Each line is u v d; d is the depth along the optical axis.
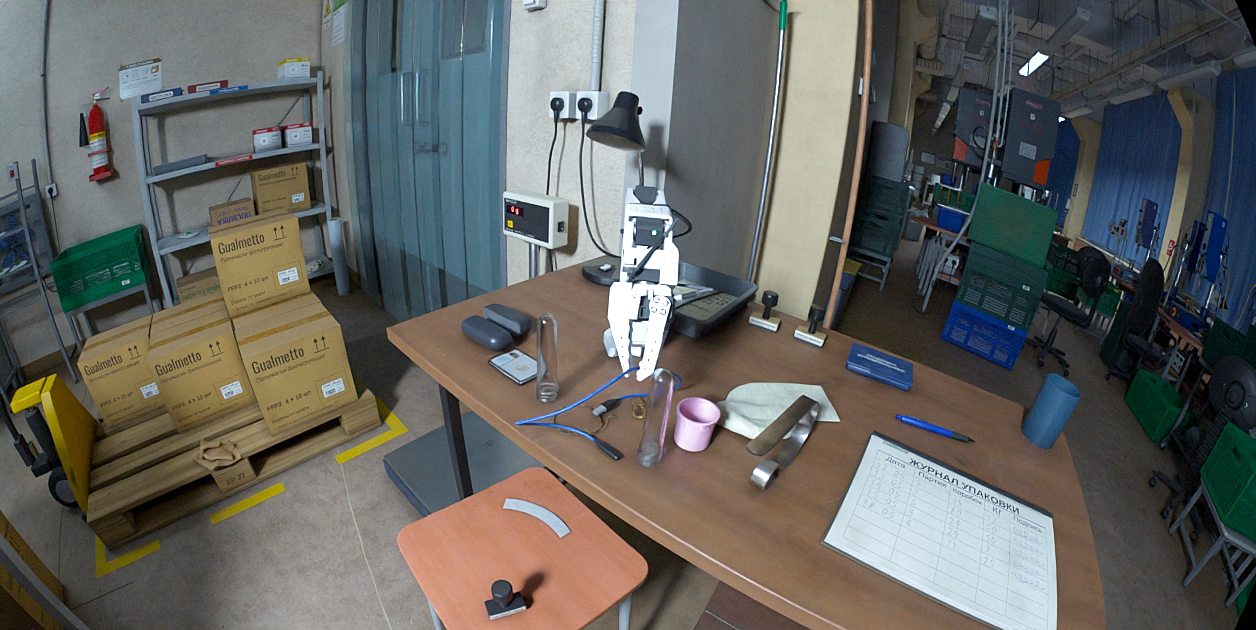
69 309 1.240
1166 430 1.079
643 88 0.954
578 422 0.512
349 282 2.580
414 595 0.929
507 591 0.504
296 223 1.389
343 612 0.837
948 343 2.398
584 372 0.612
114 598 0.572
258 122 2.182
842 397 0.573
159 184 1.778
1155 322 1.564
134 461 0.908
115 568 0.654
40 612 0.313
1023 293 2.078
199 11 1.544
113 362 0.982
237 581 0.815
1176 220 2.294
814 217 1.478
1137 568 0.586
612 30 0.949
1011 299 1.991
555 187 1.243
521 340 0.683
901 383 0.586
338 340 1.304
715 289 0.914
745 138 1.289
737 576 0.327
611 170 1.094
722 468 0.449
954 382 0.608
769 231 1.619
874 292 3.191
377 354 1.972
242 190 2.259
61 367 1.372
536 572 0.602
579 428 0.503
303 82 2.031
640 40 0.912
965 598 0.251
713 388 0.589
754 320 0.769
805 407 0.410
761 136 1.391
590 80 1.007
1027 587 0.236
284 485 1.174
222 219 1.990
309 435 1.411
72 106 1.108
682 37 0.869
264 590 0.821
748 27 1.092
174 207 1.908
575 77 1.070
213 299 1.399
